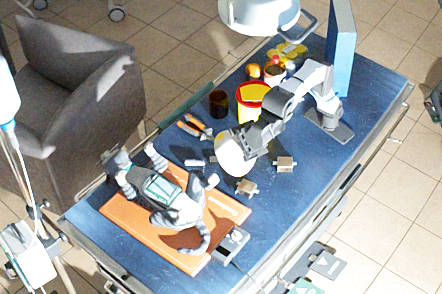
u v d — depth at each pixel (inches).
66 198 92.53
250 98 78.67
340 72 80.24
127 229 70.74
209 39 143.80
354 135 77.52
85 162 94.66
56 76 107.71
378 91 83.02
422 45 132.12
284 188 72.82
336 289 89.93
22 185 61.03
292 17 48.79
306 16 49.65
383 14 142.87
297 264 90.87
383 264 91.61
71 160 90.71
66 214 74.23
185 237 68.75
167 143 81.31
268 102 60.29
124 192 69.51
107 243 70.18
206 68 136.10
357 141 76.64
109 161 73.51
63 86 109.06
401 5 144.77
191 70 136.23
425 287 86.02
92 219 73.19
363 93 83.19
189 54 140.53
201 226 67.88
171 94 131.14
